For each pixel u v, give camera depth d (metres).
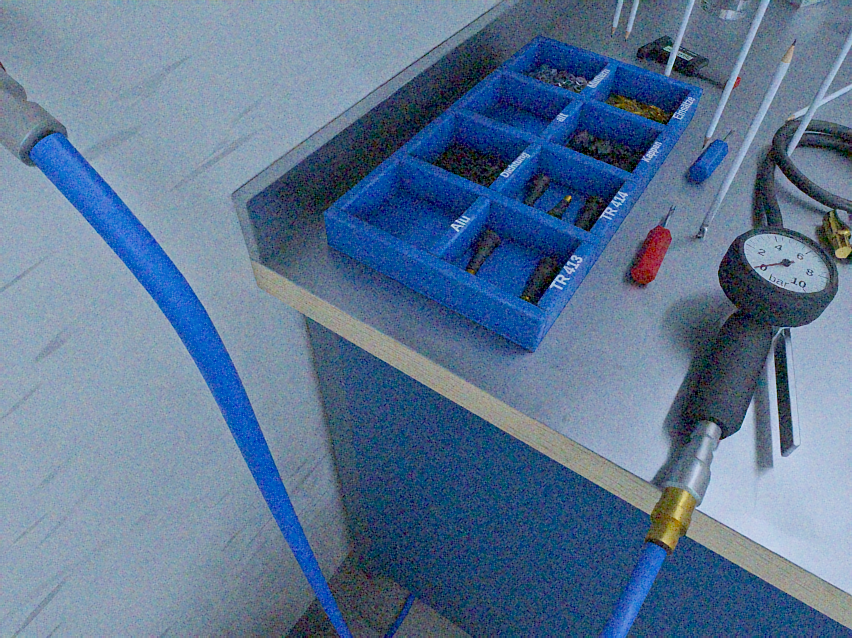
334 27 0.483
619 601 0.343
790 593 0.385
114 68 0.340
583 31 0.806
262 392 0.651
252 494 0.741
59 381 0.409
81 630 0.559
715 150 0.605
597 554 0.555
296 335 0.658
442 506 0.704
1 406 0.377
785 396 0.413
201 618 0.777
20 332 0.366
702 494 0.364
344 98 0.538
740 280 0.432
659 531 0.350
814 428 0.424
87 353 0.420
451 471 0.622
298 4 0.438
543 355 0.462
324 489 0.947
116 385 0.458
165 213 0.424
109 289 0.411
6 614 0.462
